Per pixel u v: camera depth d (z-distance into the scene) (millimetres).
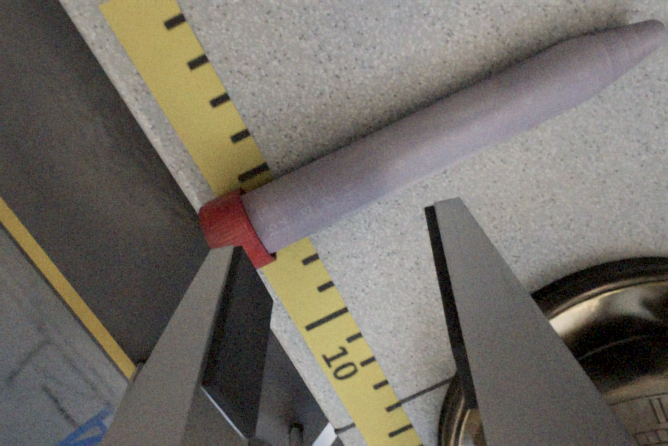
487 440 62
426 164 124
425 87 135
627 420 119
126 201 1043
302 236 128
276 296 151
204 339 88
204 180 137
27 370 1155
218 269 102
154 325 1146
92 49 124
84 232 1056
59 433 1221
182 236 1081
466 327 75
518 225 152
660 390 116
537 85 122
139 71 125
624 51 123
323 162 126
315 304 153
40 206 1028
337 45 129
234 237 121
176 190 1046
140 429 78
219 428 86
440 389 169
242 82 129
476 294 79
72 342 1144
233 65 128
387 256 150
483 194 147
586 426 60
